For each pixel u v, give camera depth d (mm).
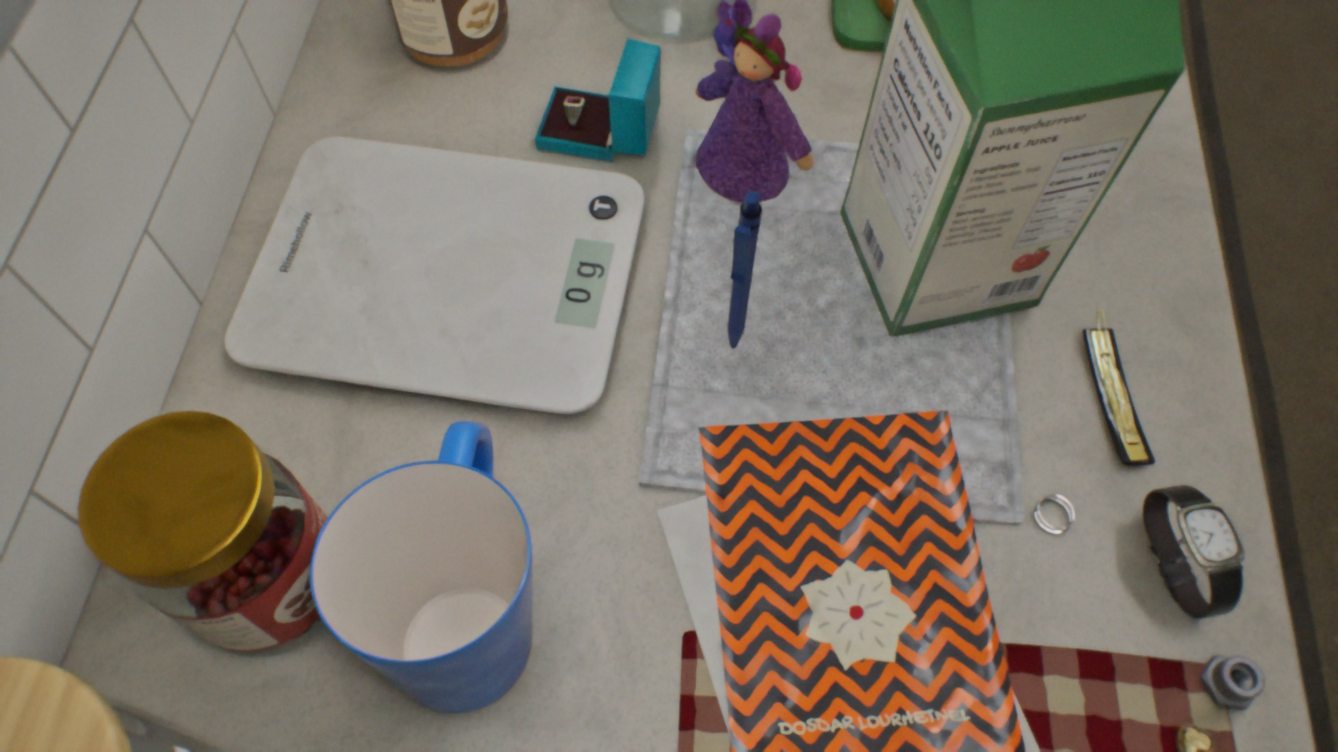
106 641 505
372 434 560
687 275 608
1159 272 618
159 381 561
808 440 555
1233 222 1768
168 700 491
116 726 326
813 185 642
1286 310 1682
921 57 469
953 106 447
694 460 550
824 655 502
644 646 506
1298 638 1420
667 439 556
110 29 487
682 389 571
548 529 535
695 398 568
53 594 486
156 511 405
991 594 521
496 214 611
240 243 621
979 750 480
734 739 482
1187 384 581
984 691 493
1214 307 606
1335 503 1518
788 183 643
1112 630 512
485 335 571
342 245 599
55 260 464
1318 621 1432
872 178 562
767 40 541
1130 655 506
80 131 472
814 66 697
